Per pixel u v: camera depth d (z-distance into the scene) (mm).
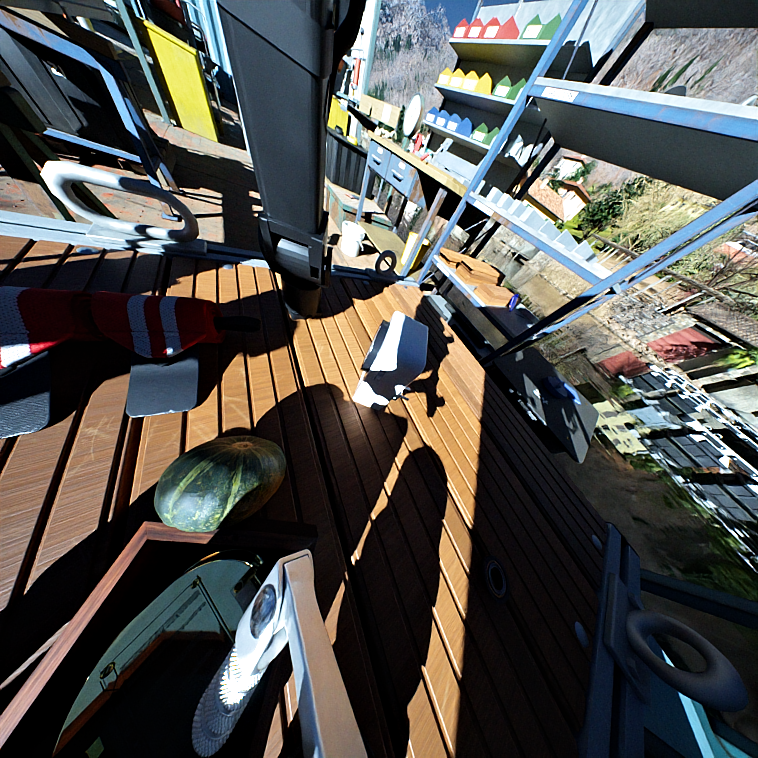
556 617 177
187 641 83
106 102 1004
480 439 277
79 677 80
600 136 743
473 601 159
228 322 193
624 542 272
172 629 83
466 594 160
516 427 328
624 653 174
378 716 110
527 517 229
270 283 294
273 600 60
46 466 114
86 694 69
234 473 100
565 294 16106
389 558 154
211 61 2410
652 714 309
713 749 314
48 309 129
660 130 572
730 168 546
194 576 93
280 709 99
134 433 141
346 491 170
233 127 3014
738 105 429
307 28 78
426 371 320
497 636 153
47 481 111
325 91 103
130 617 95
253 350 215
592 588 215
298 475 162
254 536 108
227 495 94
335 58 106
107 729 67
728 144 494
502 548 197
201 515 88
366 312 353
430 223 1157
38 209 444
